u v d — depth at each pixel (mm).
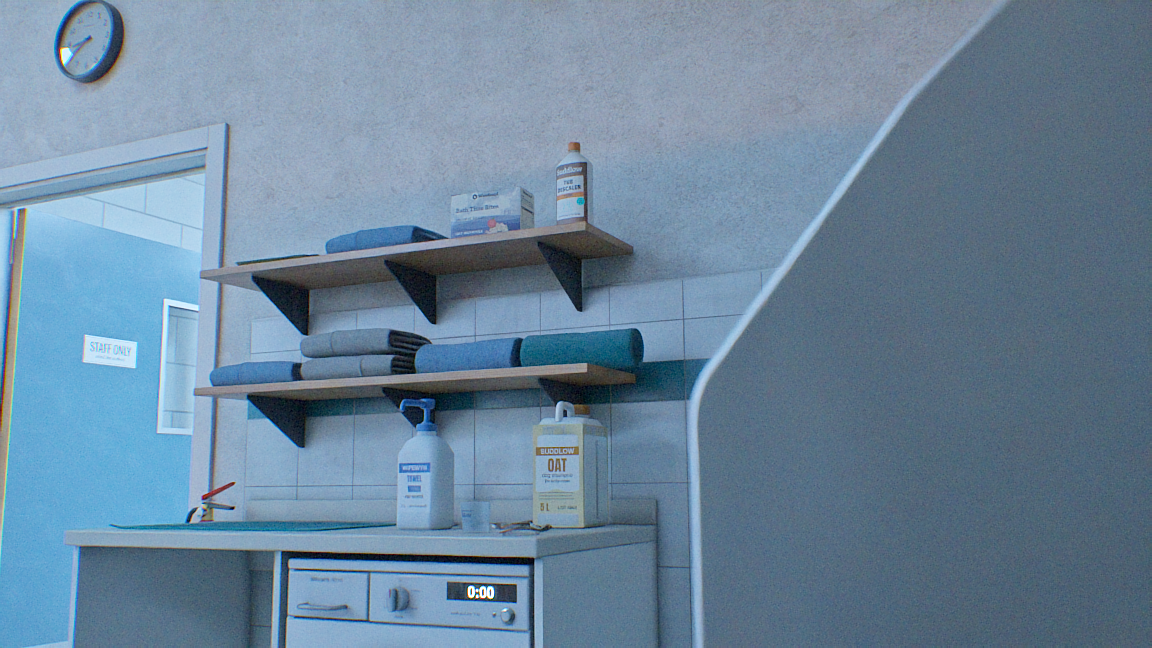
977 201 208
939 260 210
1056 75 205
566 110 2814
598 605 2199
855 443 212
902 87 2425
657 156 2676
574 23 2841
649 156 2686
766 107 2565
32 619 3886
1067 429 196
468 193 2667
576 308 2672
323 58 3222
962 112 212
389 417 2914
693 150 2635
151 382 4472
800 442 217
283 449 3063
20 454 3893
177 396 4894
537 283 2779
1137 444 190
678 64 2687
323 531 2301
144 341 4455
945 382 206
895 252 214
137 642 2667
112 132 3600
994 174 208
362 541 2140
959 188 210
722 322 2525
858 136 2455
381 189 3053
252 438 3121
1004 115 208
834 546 211
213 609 2906
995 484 200
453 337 2858
